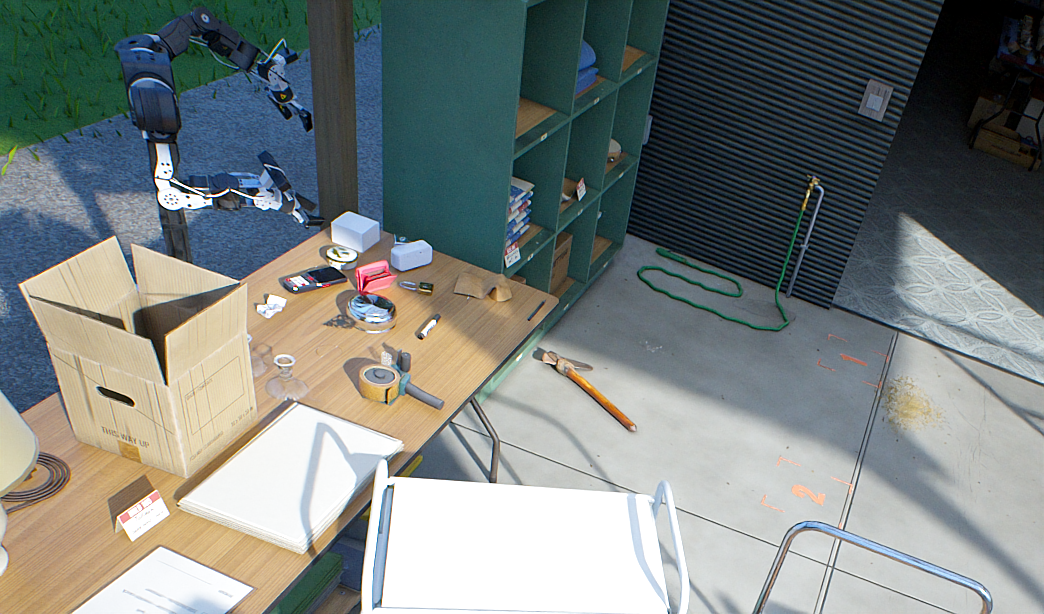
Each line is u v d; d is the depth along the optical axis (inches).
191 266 77.66
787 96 171.91
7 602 67.29
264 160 98.41
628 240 195.31
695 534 135.64
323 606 103.56
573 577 76.81
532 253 135.88
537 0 106.40
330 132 113.05
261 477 80.79
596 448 143.54
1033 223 271.28
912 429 172.42
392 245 115.32
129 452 79.15
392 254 110.17
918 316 206.91
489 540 77.21
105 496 76.34
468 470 132.29
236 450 83.88
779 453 155.64
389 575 71.77
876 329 197.01
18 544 70.94
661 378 162.01
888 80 166.02
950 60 387.04
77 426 78.42
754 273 195.93
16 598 67.70
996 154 308.01
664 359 166.57
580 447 142.67
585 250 164.50
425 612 70.04
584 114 149.00
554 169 135.83
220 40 101.90
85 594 69.45
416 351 101.39
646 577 79.07
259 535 77.12
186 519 76.90
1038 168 311.63
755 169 181.98
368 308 101.22
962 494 161.67
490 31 106.62
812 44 165.33
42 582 69.19
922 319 206.39
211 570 73.79
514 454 137.39
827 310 197.13
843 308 199.48
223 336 77.56
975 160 299.16
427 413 94.57
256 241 158.43
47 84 175.92
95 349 71.94
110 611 68.82
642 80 162.12
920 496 157.82
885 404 176.17
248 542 76.94
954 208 262.31
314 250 109.92
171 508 77.29
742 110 175.51
